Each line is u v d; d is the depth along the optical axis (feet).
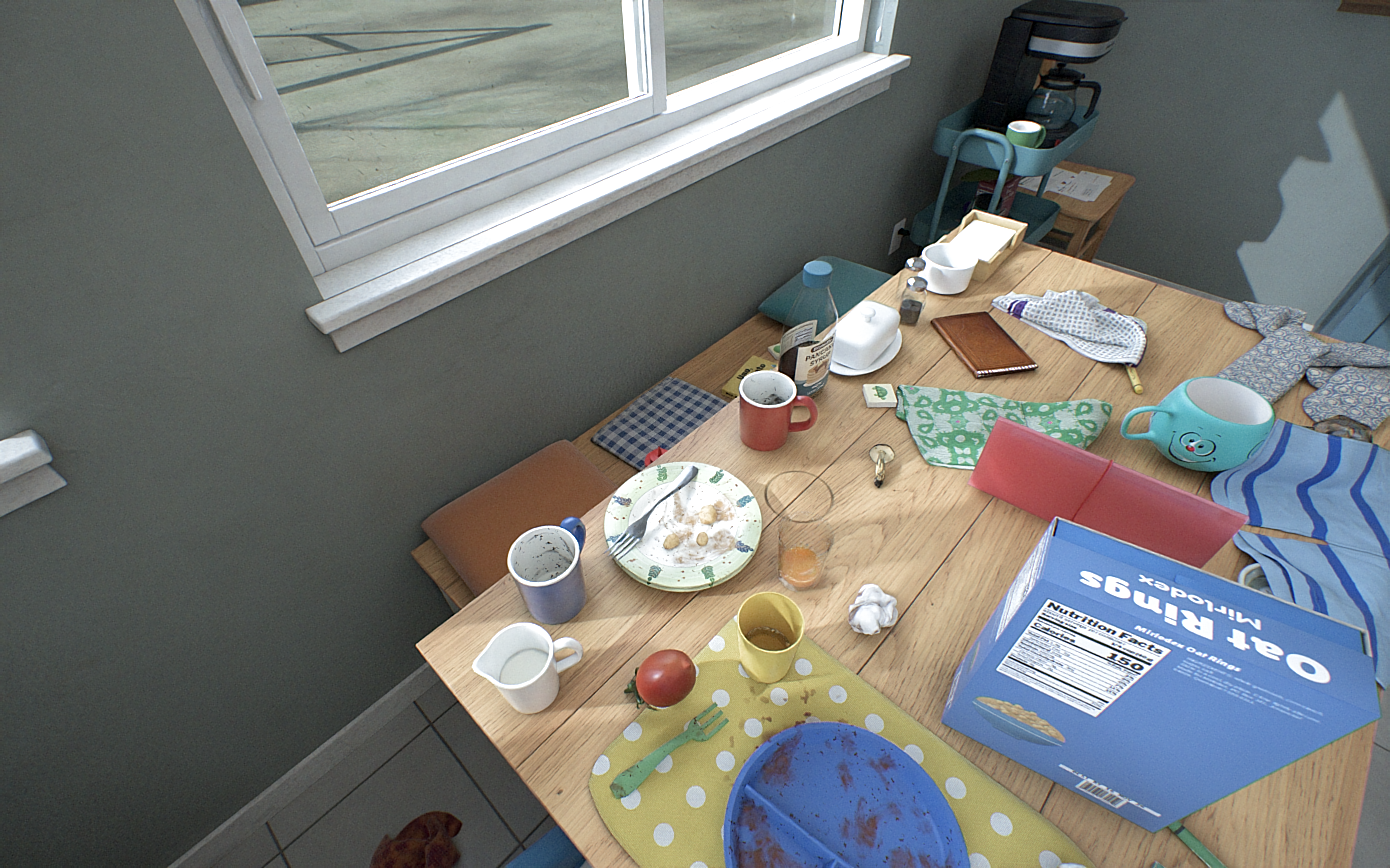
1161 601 1.478
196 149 2.299
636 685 2.201
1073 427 3.038
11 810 2.965
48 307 2.210
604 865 1.925
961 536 2.737
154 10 2.052
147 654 3.086
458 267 3.127
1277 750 1.476
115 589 2.829
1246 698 1.430
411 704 4.746
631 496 2.852
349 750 4.484
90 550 2.679
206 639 3.281
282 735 3.997
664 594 2.584
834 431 3.221
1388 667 2.322
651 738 2.174
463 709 4.706
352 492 3.505
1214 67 6.660
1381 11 5.691
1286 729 1.425
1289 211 6.849
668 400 4.783
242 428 2.898
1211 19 6.487
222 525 3.050
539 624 2.508
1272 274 7.230
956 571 2.613
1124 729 1.710
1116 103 7.390
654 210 4.178
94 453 2.521
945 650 2.372
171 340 2.528
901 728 2.167
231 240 2.514
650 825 1.986
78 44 1.967
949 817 1.902
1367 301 5.743
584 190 3.633
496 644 2.199
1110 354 3.550
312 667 3.908
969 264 4.070
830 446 3.147
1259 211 7.019
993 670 1.853
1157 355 3.561
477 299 3.497
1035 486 2.717
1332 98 6.199
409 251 3.187
